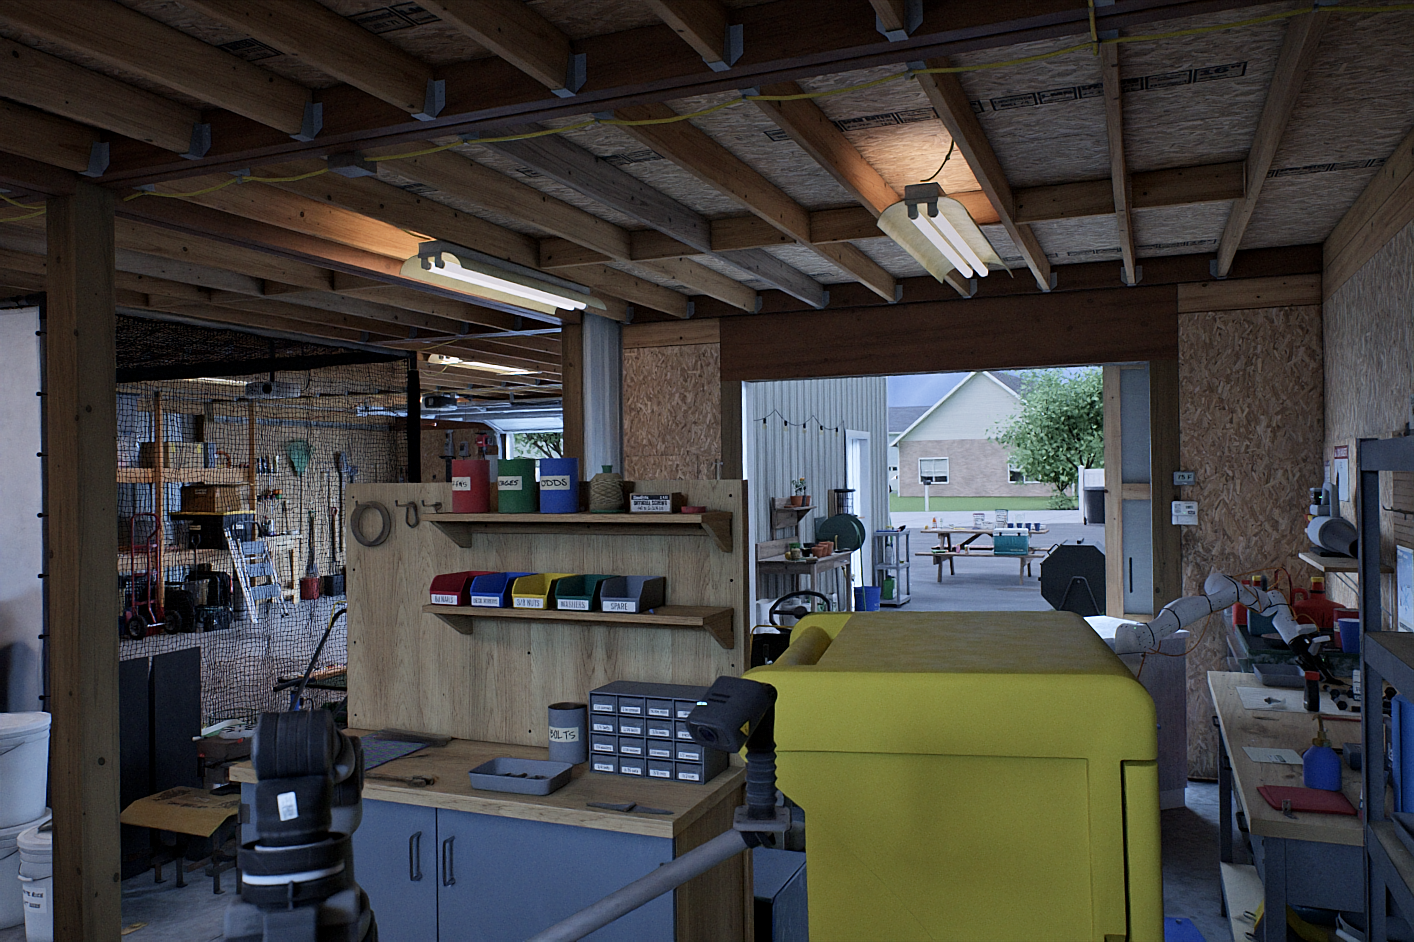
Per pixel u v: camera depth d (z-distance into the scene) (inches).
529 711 113.84
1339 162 152.53
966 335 235.22
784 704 70.71
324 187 144.56
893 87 120.47
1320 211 181.79
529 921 94.90
